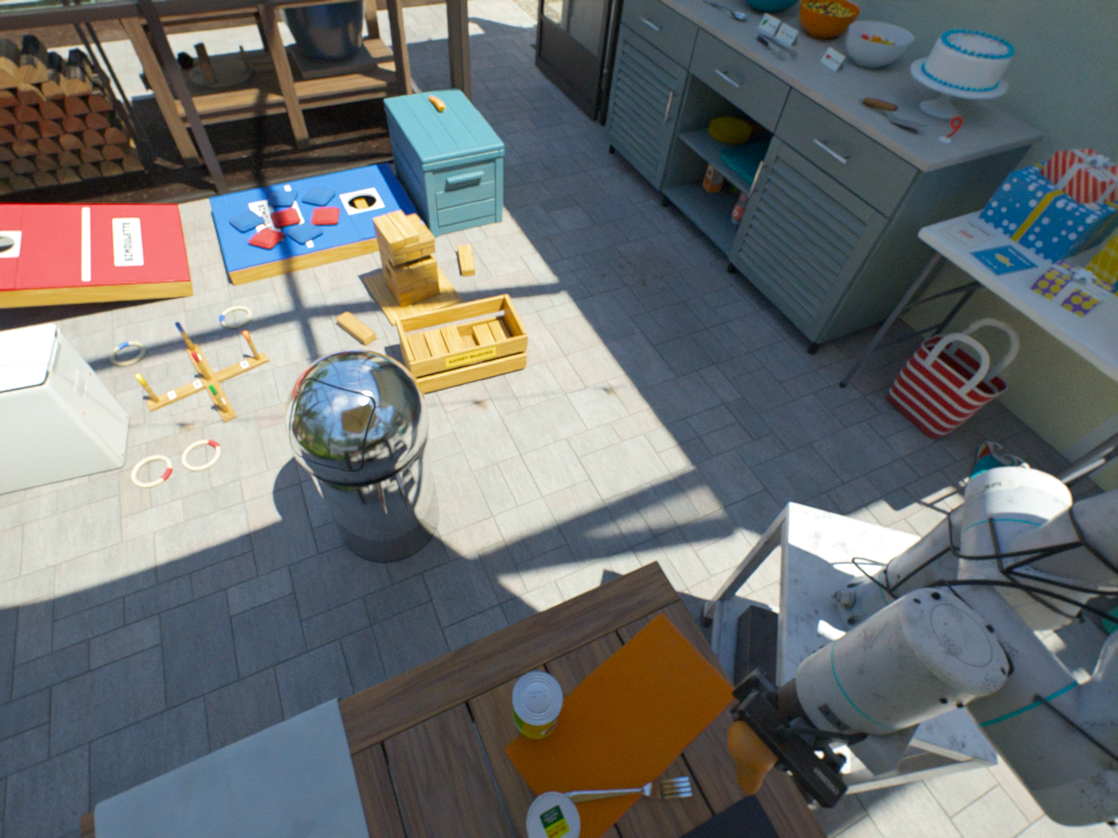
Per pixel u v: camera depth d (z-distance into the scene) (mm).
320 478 1461
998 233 1869
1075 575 680
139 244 2607
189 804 865
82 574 1817
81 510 1948
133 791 872
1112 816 492
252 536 1916
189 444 2123
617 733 944
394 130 2956
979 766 994
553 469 2120
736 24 2421
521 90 3954
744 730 778
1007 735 548
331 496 1571
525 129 3632
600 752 927
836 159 2076
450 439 2183
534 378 2384
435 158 2605
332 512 1690
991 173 2006
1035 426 2306
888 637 551
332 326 2519
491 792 890
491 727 943
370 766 904
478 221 2968
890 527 2030
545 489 2068
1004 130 1938
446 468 2105
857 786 1310
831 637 1080
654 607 1074
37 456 1887
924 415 2248
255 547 1893
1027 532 738
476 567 1881
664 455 2178
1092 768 505
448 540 1935
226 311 2529
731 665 1516
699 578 1889
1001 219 1857
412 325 2321
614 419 2271
